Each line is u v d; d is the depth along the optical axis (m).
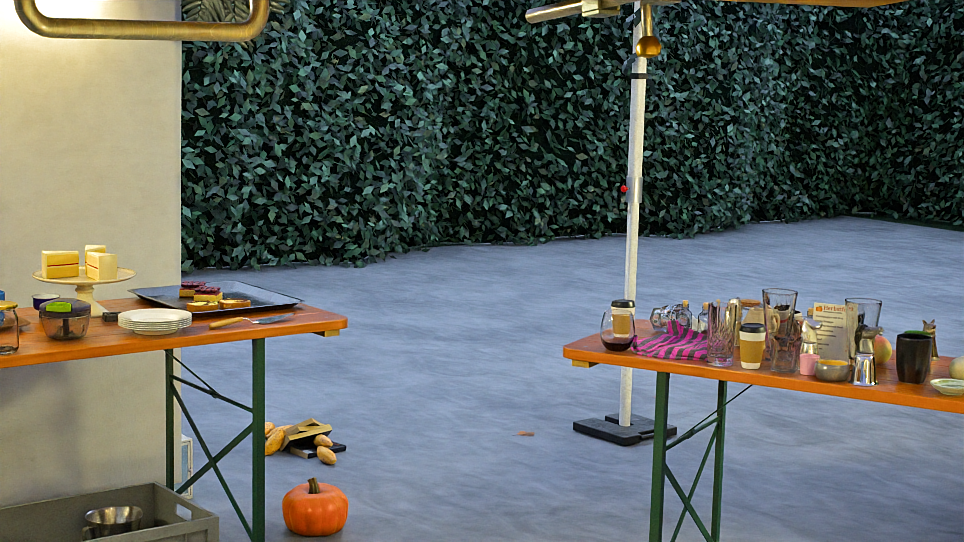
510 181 11.346
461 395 6.619
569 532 4.830
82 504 4.376
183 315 4.008
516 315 8.568
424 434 5.962
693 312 8.803
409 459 5.608
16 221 4.461
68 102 4.508
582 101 11.167
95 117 4.568
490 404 6.471
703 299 9.251
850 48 13.228
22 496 4.586
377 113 10.260
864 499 5.259
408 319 8.367
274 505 5.027
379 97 10.261
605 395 6.686
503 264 10.452
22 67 4.407
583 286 9.619
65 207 4.551
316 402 6.429
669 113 11.923
